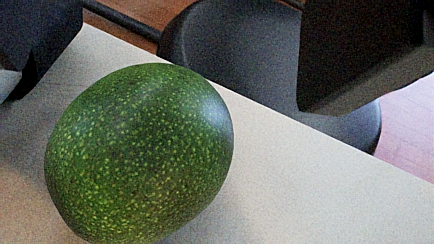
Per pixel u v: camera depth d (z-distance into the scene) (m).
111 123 0.136
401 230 0.240
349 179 0.248
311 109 0.078
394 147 1.535
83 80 0.214
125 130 0.136
